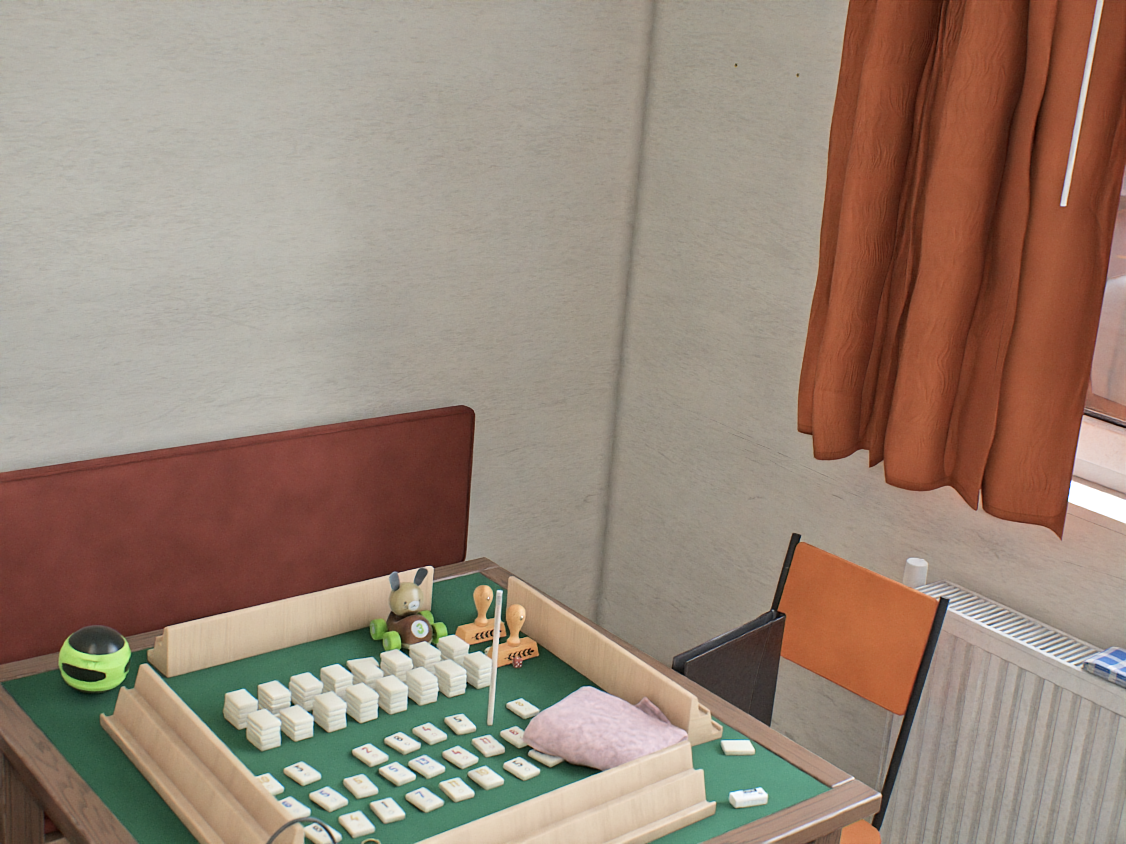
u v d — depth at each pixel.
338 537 2.855
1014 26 2.269
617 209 3.146
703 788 1.861
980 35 2.263
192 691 2.039
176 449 2.612
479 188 2.914
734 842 1.794
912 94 2.470
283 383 2.764
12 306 2.414
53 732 1.910
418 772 1.890
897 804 2.647
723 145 2.953
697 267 3.052
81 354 2.508
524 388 3.126
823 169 2.765
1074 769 2.355
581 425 3.255
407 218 2.831
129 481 2.554
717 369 3.045
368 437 2.838
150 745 1.858
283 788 1.821
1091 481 2.556
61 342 2.481
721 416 3.053
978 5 2.253
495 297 3.012
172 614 2.682
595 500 3.345
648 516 3.267
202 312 2.623
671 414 3.169
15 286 2.408
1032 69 2.233
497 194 2.944
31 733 1.898
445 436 2.953
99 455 2.579
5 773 2.017
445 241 2.899
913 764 2.611
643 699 2.044
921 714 2.583
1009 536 2.551
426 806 1.806
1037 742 2.402
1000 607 2.536
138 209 2.499
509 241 2.995
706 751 1.998
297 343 2.759
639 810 1.792
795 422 2.898
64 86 2.367
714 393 3.060
